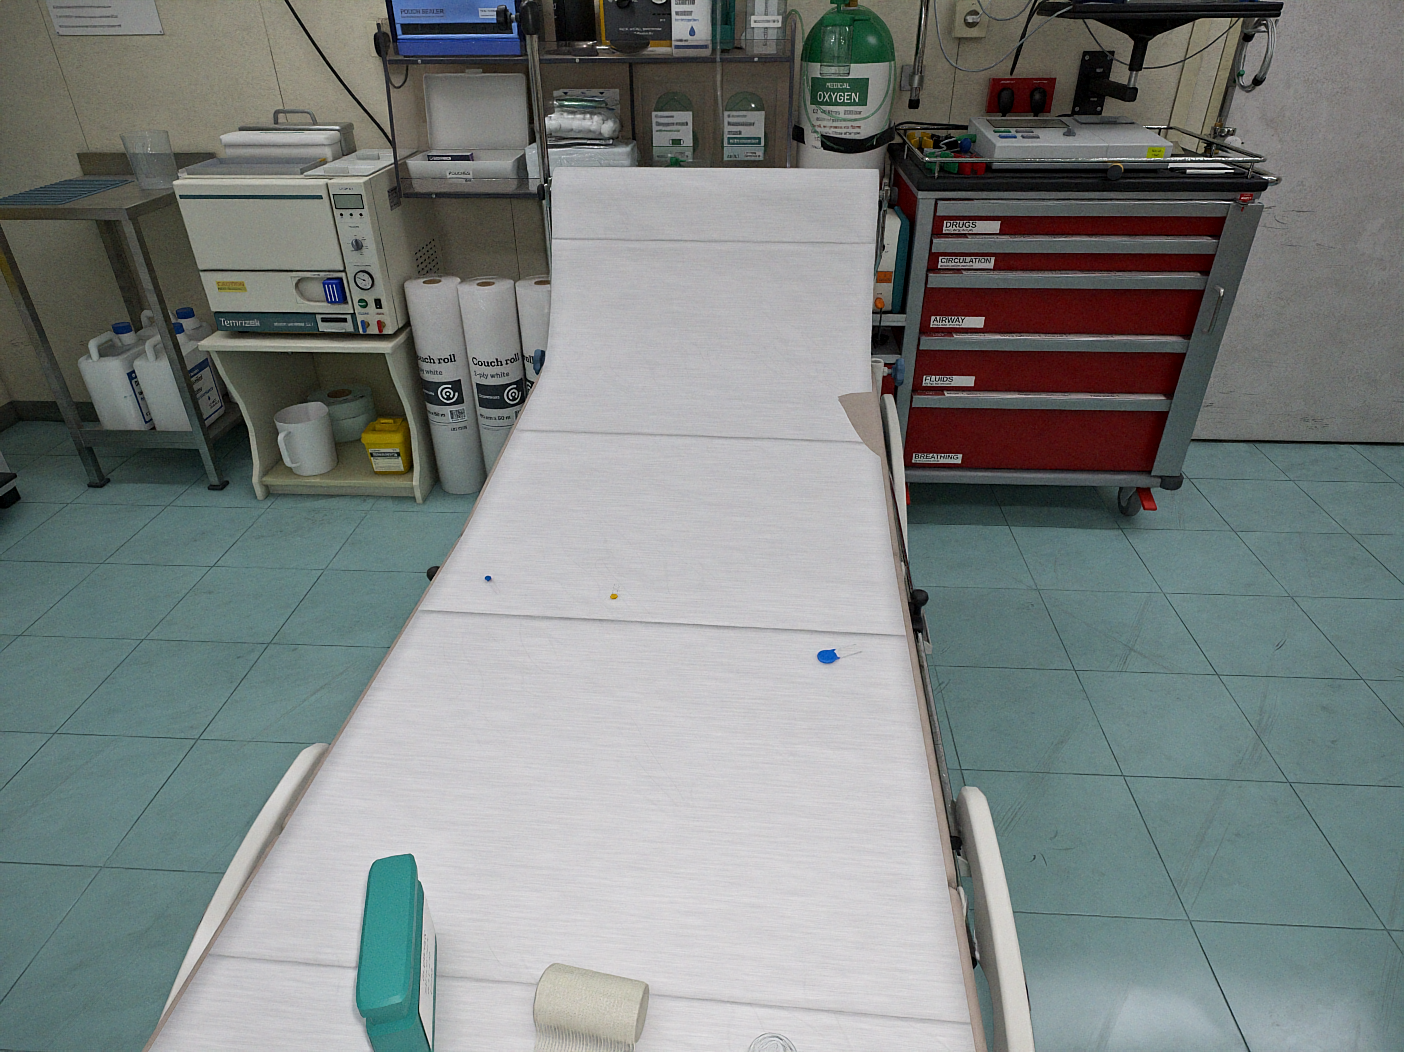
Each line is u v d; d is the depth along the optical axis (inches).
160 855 58.77
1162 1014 49.06
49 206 85.97
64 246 106.00
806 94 85.33
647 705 37.21
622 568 46.00
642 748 35.10
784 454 54.78
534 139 94.26
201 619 80.87
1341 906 54.67
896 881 29.80
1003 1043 28.52
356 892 29.65
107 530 94.47
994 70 90.15
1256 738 66.87
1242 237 75.76
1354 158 92.42
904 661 39.47
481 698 37.67
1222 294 77.00
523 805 32.71
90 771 65.19
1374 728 67.63
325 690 72.49
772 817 32.12
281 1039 25.52
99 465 102.54
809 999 26.37
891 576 45.15
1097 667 73.97
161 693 72.38
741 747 35.10
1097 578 85.02
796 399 60.10
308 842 31.41
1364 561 87.05
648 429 57.44
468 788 33.43
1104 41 88.22
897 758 34.52
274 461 101.86
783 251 63.56
